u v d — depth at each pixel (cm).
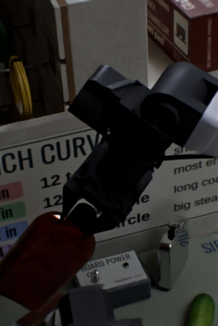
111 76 93.1
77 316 82.9
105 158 99.0
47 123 125.1
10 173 128.6
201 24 126.9
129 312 137.4
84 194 100.4
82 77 124.2
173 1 129.8
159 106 86.9
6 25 171.3
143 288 137.3
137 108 91.7
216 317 135.5
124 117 92.7
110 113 93.0
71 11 116.8
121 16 119.8
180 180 140.7
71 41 119.8
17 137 125.0
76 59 121.9
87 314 83.0
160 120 88.3
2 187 129.8
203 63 131.6
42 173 130.5
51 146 127.8
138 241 146.9
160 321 135.5
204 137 87.9
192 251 147.8
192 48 128.9
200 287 140.9
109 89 90.8
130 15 120.2
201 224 149.2
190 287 141.0
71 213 106.4
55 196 134.3
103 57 123.1
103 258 140.9
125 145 94.7
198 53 130.0
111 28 120.5
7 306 139.9
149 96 87.7
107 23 119.8
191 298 139.1
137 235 145.9
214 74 132.7
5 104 154.7
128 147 94.4
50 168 130.4
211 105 87.4
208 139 88.0
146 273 137.8
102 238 143.4
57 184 132.9
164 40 137.1
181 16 128.0
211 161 140.2
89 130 128.2
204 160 139.6
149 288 137.8
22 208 133.7
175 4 129.0
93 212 106.6
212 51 130.9
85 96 93.0
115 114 92.4
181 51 132.0
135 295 137.8
